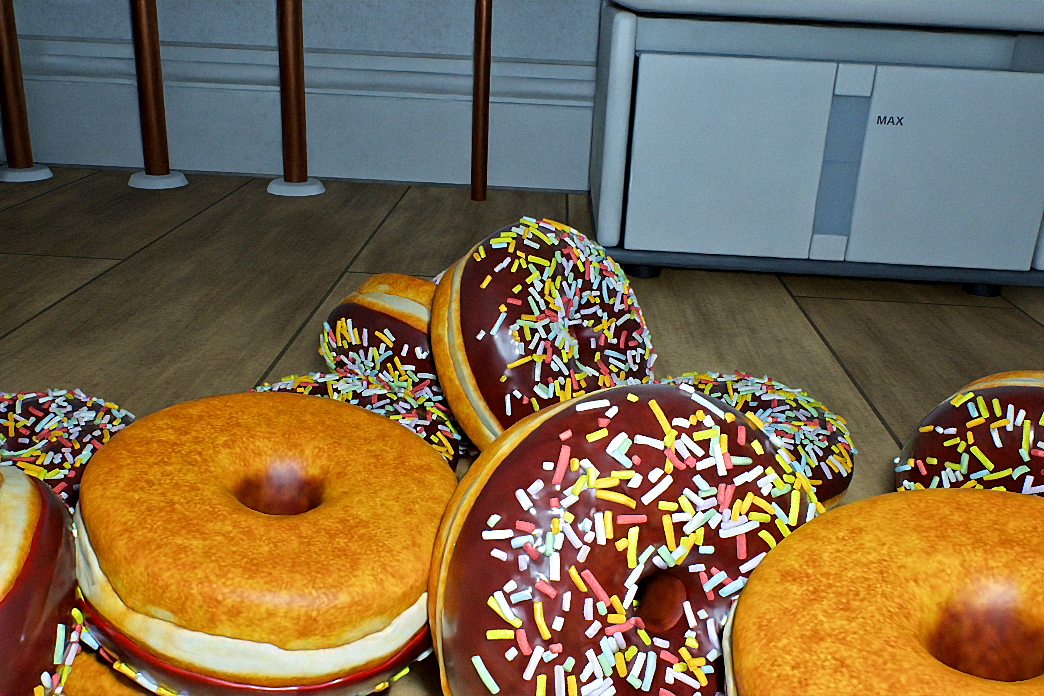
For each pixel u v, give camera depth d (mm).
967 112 615
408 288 368
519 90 911
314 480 244
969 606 181
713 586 208
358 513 224
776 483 211
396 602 210
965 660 182
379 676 214
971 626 181
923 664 163
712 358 538
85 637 213
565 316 340
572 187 941
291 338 538
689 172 636
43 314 557
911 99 614
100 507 211
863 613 175
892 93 613
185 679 200
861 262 657
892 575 183
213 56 921
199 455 233
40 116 938
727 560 209
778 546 198
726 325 592
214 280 632
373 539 216
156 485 219
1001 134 619
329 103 922
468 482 214
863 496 397
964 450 280
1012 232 641
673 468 201
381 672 213
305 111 926
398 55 918
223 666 198
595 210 700
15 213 775
